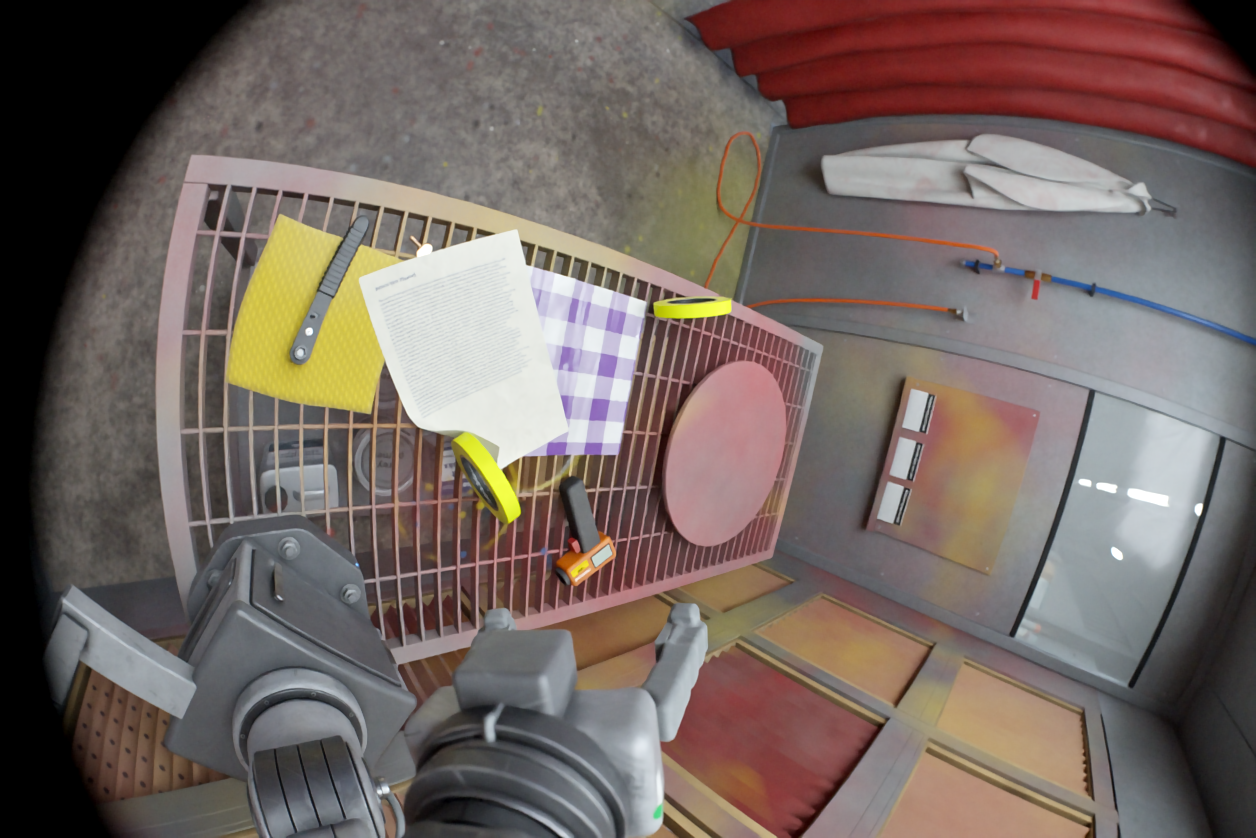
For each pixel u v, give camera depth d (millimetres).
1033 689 1212
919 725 973
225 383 279
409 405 458
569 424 653
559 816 96
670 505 840
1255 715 599
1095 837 604
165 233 421
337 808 161
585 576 722
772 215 1918
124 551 522
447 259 429
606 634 1153
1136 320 1067
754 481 1041
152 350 498
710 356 870
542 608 724
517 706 118
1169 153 813
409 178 875
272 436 708
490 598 648
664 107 1367
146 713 353
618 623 1238
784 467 1232
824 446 1890
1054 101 957
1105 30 529
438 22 671
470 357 499
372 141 745
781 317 1932
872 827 662
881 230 1614
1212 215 776
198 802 297
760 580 1719
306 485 635
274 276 284
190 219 187
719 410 859
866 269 1681
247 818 334
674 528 887
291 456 649
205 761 185
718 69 1448
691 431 818
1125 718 1045
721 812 661
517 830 85
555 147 1153
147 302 447
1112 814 657
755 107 1693
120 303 383
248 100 427
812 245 1815
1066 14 571
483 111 928
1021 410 1372
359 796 174
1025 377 1358
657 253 1647
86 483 403
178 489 259
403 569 1128
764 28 1061
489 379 530
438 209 396
